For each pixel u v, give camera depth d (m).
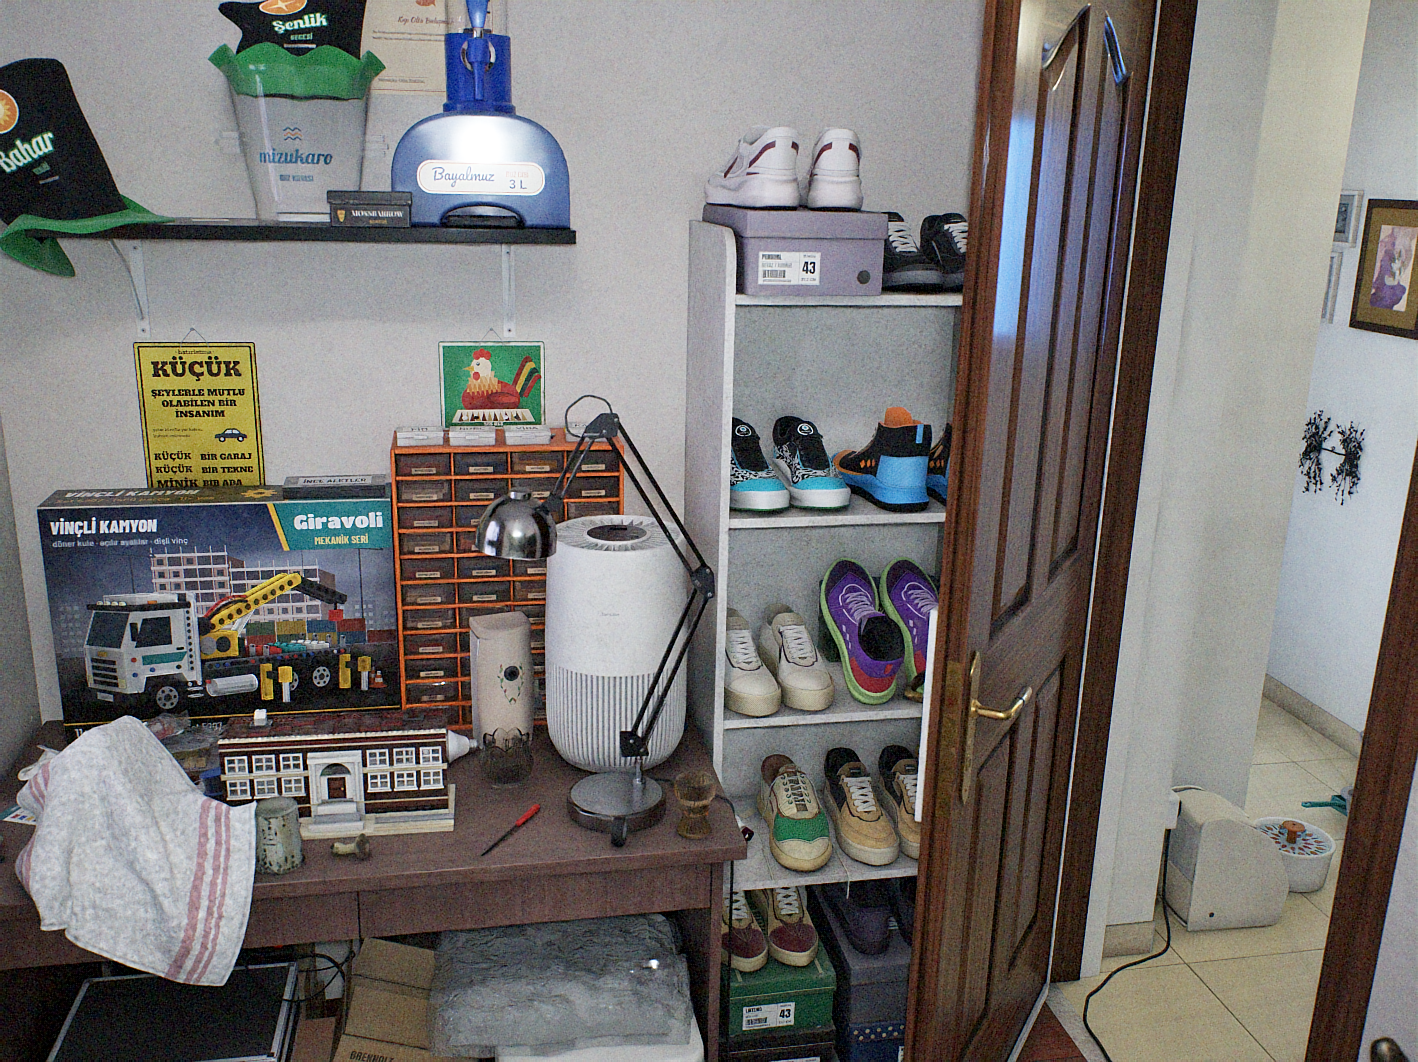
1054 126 1.794
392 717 2.035
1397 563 1.698
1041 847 2.543
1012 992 2.502
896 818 2.514
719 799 2.106
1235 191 2.494
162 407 2.236
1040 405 1.972
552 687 2.160
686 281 2.356
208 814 1.836
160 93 2.103
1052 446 2.083
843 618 2.351
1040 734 2.362
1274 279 2.869
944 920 1.932
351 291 2.247
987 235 1.652
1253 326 2.892
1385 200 3.775
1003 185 1.628
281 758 1.949
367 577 2.261
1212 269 2.530
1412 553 1.651
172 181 2.143
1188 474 2.648
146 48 2.080
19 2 2.028
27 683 2.272
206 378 2.237
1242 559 3.058
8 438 2.206
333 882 1.850
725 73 2.266
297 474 2.317
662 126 2.271
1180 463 2.637
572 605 2.083
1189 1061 2.611
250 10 1.899
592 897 1.987
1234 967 2.924
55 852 1.758
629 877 1.990
